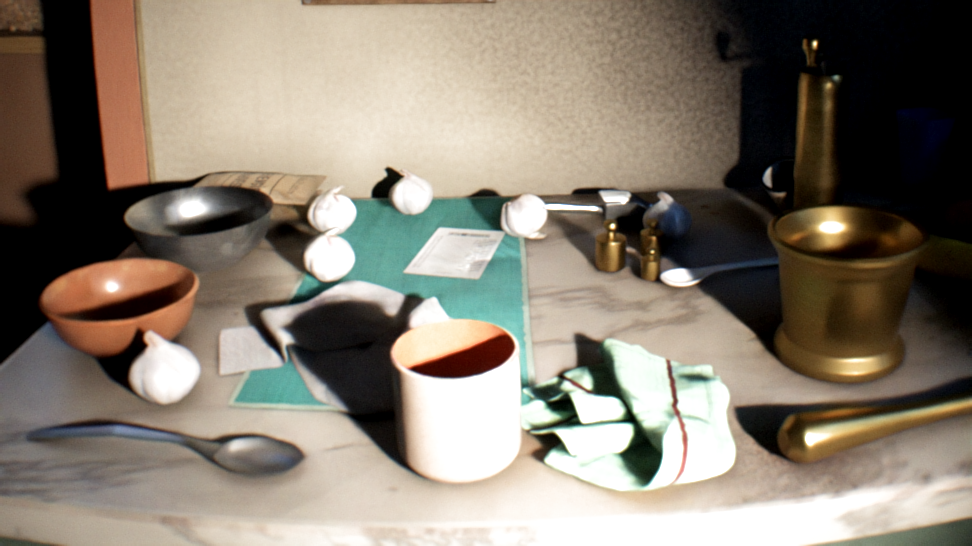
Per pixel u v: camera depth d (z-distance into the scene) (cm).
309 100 100.8
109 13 97.7
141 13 98.4
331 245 76.9
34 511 42.3
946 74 105.5
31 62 134.0
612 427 51.7
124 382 57.5
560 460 49.6
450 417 47.0
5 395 53.6
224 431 52.5
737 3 102.7
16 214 136.6
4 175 135.7
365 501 46.2
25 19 133.7
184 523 43.0
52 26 134.5
